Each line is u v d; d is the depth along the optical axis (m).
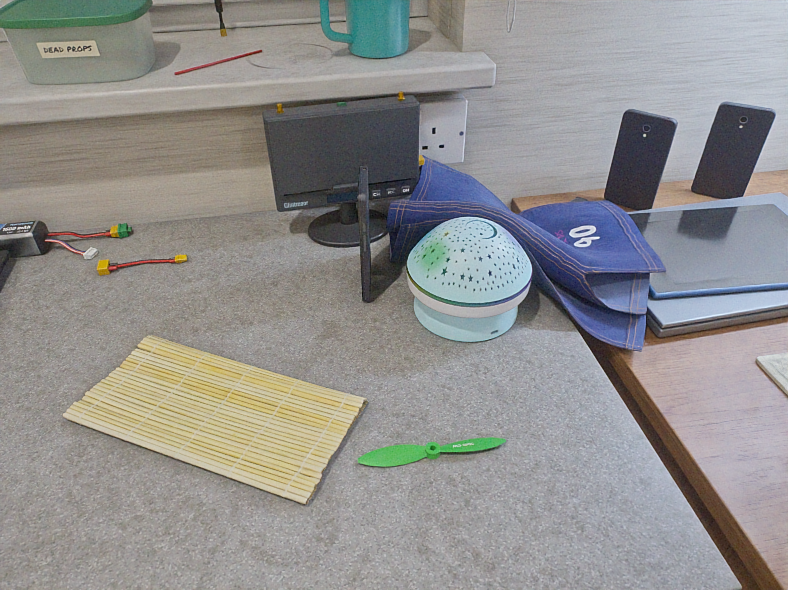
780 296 0.657
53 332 0.628
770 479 0.501
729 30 0.779
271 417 0.523
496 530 0.447
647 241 0.730
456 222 0.595
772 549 0.454
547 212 0.820
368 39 0.701
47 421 0.534
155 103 0.658
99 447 0.511
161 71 0.692
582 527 0.448
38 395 0.558
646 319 0.650
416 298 0.638
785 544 0.457
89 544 0.442
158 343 0.594
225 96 0.667
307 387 0.548
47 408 0.546
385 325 0.630
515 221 0.642
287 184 0.700
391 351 0.599
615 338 0.620
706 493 0.505
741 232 0.744
